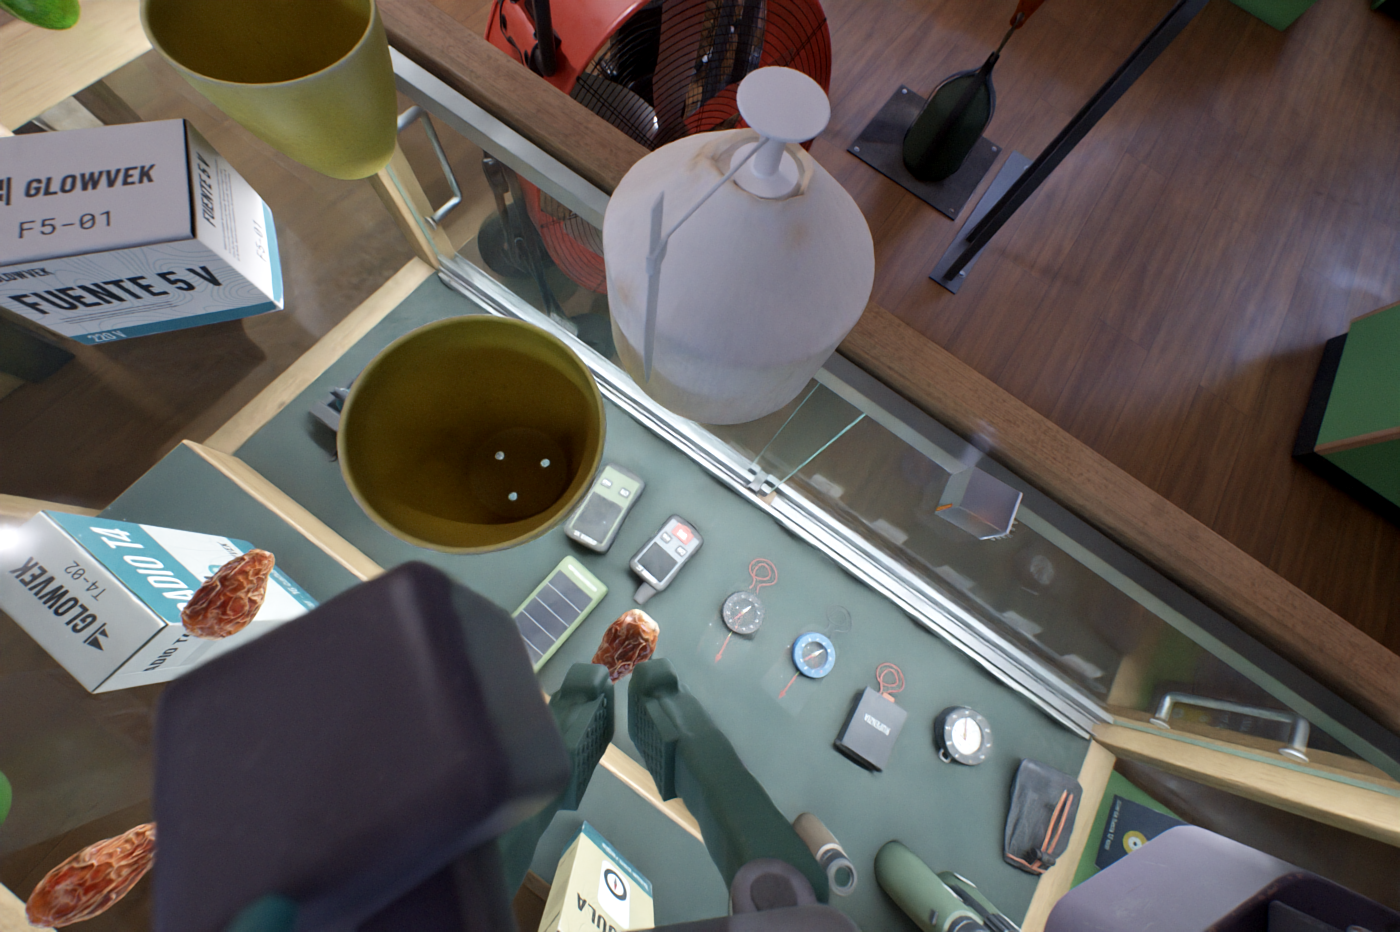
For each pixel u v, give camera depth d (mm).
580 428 227
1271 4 1979
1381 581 1381
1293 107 1896
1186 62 1890
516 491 242
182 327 246
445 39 317
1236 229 1682
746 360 175
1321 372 1540
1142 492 291
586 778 149
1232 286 1609
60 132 209
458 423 231
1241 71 1917
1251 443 1452
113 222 201
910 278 1460
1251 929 190
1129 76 978
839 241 172
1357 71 2010
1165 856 226
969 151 1618
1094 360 1463
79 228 198
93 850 177
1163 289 1570
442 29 319
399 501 191
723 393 199
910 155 1513
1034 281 1515
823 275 169
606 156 308
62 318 221
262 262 246
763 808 120
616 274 176
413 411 208
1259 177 1766
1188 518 290
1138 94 1806
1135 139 1740
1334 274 1682
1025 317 1474
